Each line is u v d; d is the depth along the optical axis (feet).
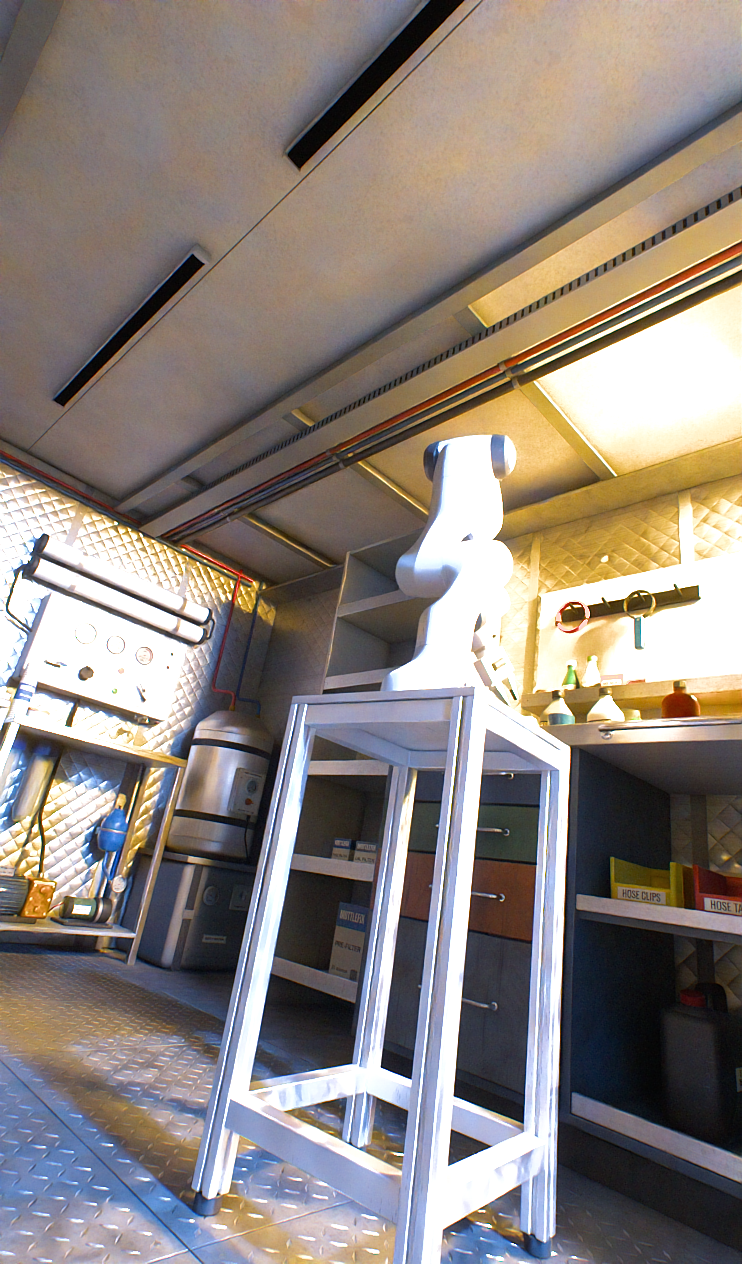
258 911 3.450
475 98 4.535
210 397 7.953
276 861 3.501
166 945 8.543
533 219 5.268
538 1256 3.050
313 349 6.964
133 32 4.493
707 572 6.901
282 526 10.705
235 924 9.276
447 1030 2.625
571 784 5.039
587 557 8.127
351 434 7.635
